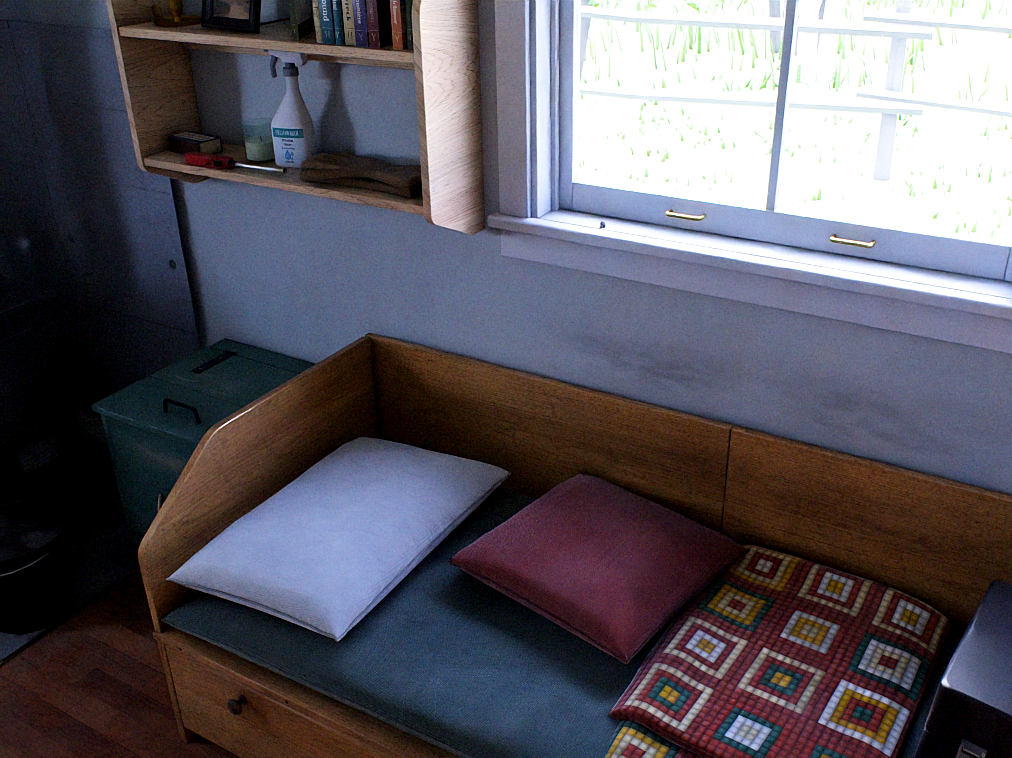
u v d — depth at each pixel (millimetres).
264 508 2041
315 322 2530
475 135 2019
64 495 3008
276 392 2152
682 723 1614
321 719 1813
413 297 2322
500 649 1815
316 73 2201
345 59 2124
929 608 1839
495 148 2039
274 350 2657
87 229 2823
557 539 1903
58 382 2651
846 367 1837
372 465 2147
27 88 2705
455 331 2297
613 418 2118
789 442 1927
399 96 2110
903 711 1631
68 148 2718
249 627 1905
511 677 1754
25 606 2421
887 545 1902
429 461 2169
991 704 1389
